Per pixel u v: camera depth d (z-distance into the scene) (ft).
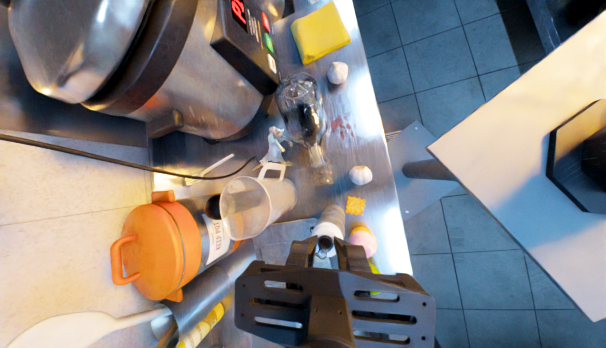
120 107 0.652
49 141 0.872
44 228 0.803
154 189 1.313
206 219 1.074
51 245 0.815
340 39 1.147
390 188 1.047
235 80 0.891
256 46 0.876
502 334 2.714
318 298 0.315
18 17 0.445
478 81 2.927
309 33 1.214
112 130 1.142
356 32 1.135
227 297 1.451
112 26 0.439
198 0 0.593
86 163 1.010
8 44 0.746
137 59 0.547
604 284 0.688
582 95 0.731
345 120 1.148
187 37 0.599
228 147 1.477
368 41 3.569
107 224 1.056
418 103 3.241
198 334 1.188
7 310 0.646
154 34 0.525
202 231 1.007
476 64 2.938
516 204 0.809
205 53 0.689
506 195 0.824
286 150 1.289
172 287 0.842
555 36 2.159
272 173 1.325
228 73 0.833
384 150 1.063
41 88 0.522
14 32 0.467
